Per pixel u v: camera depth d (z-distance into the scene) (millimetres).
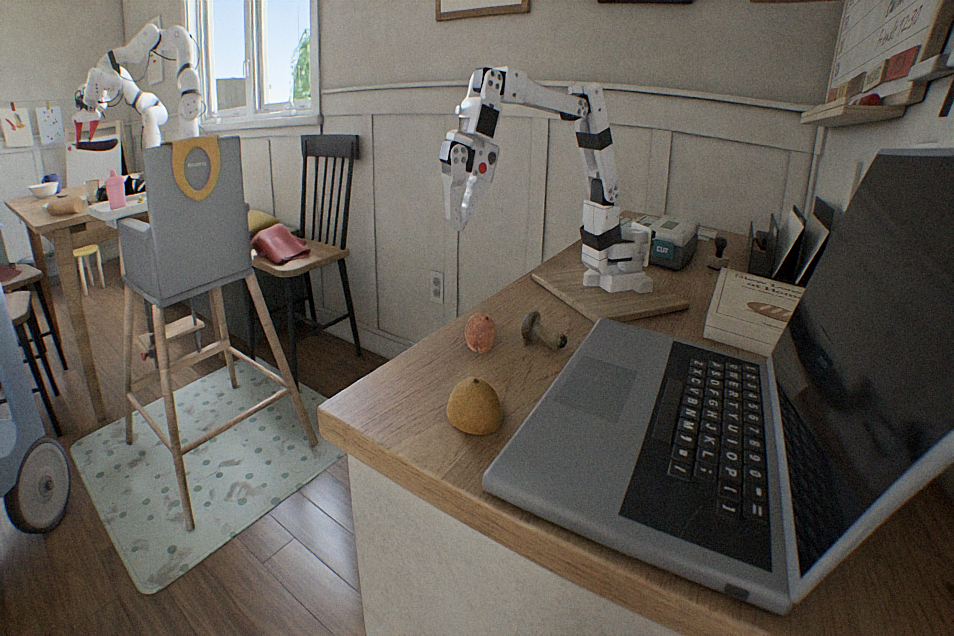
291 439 1704
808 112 824
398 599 440
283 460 1596
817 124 850
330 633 1031
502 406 439
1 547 1116
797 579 217
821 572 202
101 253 3755
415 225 1985
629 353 493
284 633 1019
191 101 1906
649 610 263
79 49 3310
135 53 1722
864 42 681
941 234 223
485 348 528
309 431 1651
